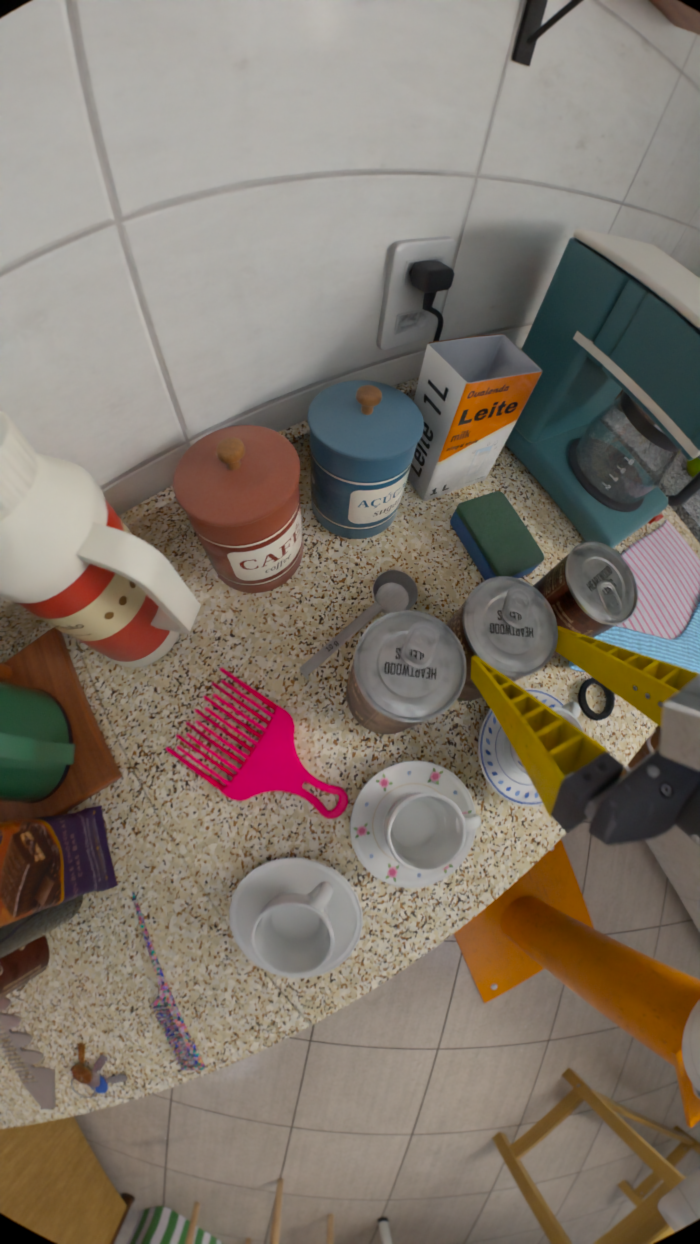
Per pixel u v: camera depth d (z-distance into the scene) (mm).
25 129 71
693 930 1002
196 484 278
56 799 292
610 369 295
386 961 283
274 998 263
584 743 181
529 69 129
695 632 416
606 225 329
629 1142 409
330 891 263
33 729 261
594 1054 828
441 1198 563
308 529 423
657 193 293
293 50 94
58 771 287
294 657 375
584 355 314
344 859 315
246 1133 679
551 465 435
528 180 239
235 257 210
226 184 160
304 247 229
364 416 312
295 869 297
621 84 139
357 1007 912
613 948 612
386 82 128
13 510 162
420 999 931
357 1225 491
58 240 133
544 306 314
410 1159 660
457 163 205
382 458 304
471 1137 701
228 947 277
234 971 269
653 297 219
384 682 260
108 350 214
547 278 386
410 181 210
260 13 67
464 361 345
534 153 211
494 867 319
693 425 252
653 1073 762
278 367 322
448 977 962
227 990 261
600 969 575
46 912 214
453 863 305
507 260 332
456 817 288
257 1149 651
